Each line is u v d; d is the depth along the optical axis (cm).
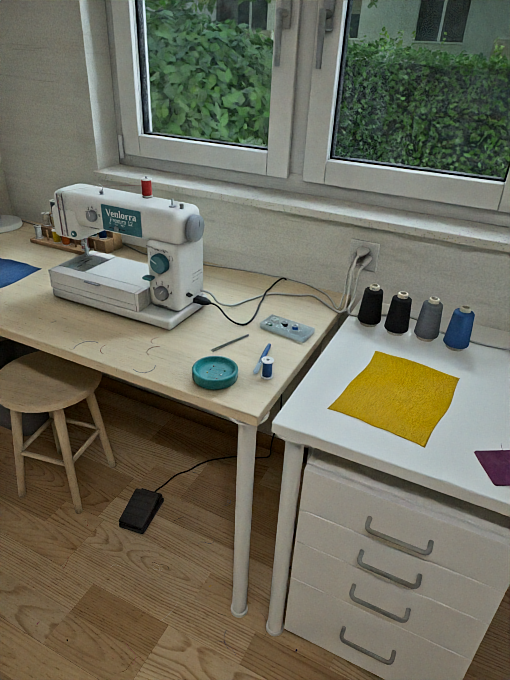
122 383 220.5
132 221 121.7
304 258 155.0
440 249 135.8
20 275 152.0
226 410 102.3
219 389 106.6
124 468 185.8
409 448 93.2
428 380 112.7
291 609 126.7
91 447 194.5
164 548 157.3
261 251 160.7
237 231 161.3
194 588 146.3
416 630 109.4
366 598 112.0
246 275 159.4
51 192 189.7
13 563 150.7
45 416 201.1
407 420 100.2
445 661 109.7
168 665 128.0
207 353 118.6
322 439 94.5
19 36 165.1
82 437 199.2
